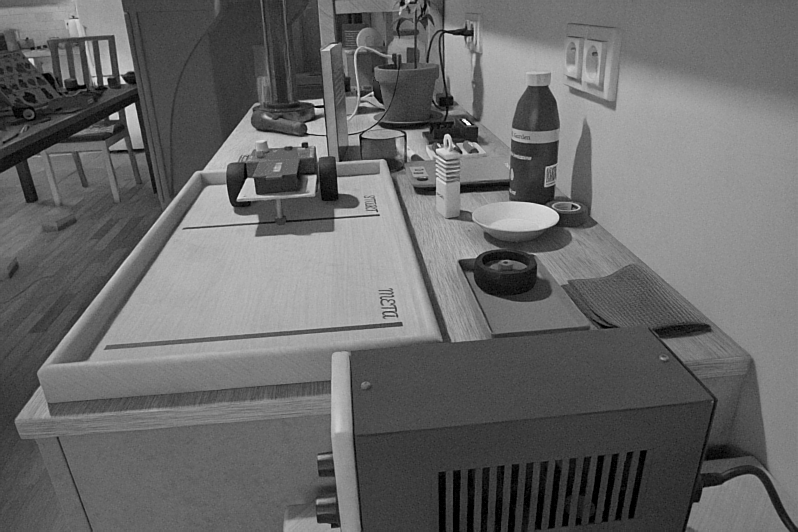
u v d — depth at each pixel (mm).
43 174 4696
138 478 480
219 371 462
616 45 678
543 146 797
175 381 462
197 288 620
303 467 491
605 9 710
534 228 742
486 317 556
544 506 342
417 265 599
